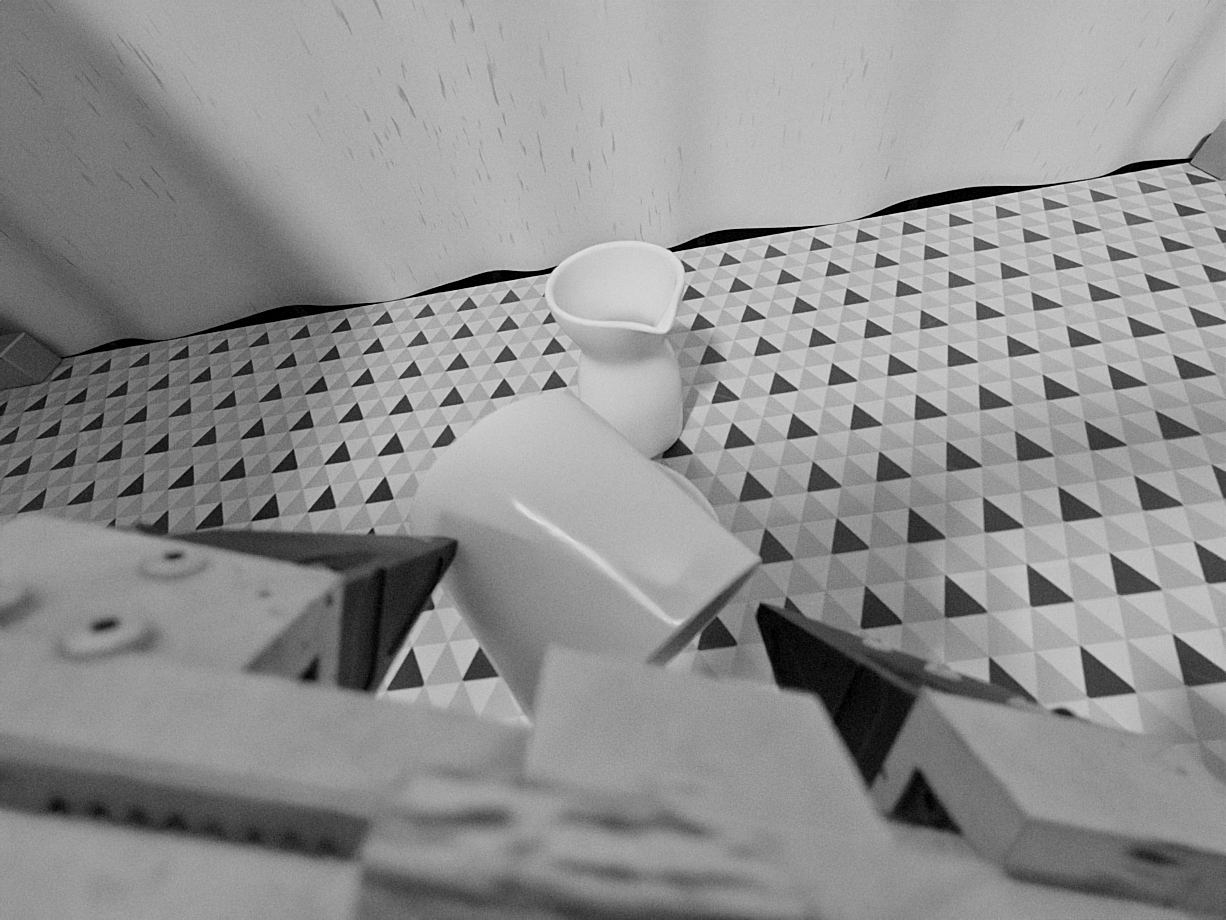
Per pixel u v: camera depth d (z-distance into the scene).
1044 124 0.407
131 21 0.306
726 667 0.235
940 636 0.231
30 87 0.334
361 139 0.372
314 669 0.066
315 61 0.332
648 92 0.361
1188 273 0.351
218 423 0.396
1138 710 0.204
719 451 0.312
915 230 0.426
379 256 0.437
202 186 0.396
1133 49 0.363
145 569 0.059
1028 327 0.340
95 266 0.420
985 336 0.341
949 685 0.086
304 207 0.400
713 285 0.418
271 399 0.405
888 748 0.078
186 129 0.358
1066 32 0.362
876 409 0.316
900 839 0.060
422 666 0.255
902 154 0.417
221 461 0.369
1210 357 0.305
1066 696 0.210
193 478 0.362
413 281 0.463
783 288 0.403
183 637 0.051
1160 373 0.303
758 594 0.254
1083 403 0.297
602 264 0.268
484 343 0.412
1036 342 0.331
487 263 0.473
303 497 0.336
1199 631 0.218
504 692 0.242
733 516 0.283
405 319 0.449
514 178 0.401
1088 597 0.232
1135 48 0.363
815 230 0.447
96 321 0.478
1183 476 0.262
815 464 0.297
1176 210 0.395
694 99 0.375
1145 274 0.356
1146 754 0.071
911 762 0.073
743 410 0.330
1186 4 0.343
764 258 0.431
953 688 0.085
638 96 0.364
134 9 0.301
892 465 0.289
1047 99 0.394
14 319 0.454
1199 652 0.213
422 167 0.397
